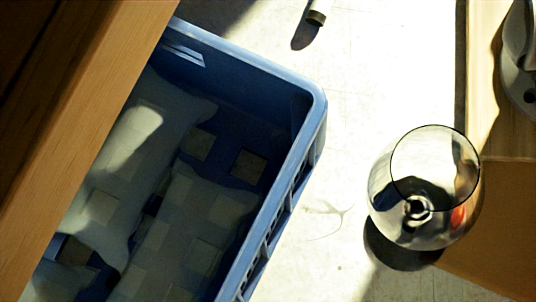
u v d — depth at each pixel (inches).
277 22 37.63
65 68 13.77
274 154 36.05
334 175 36.31
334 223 35.93
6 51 13.85
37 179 13.96
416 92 36.92
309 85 30.90
